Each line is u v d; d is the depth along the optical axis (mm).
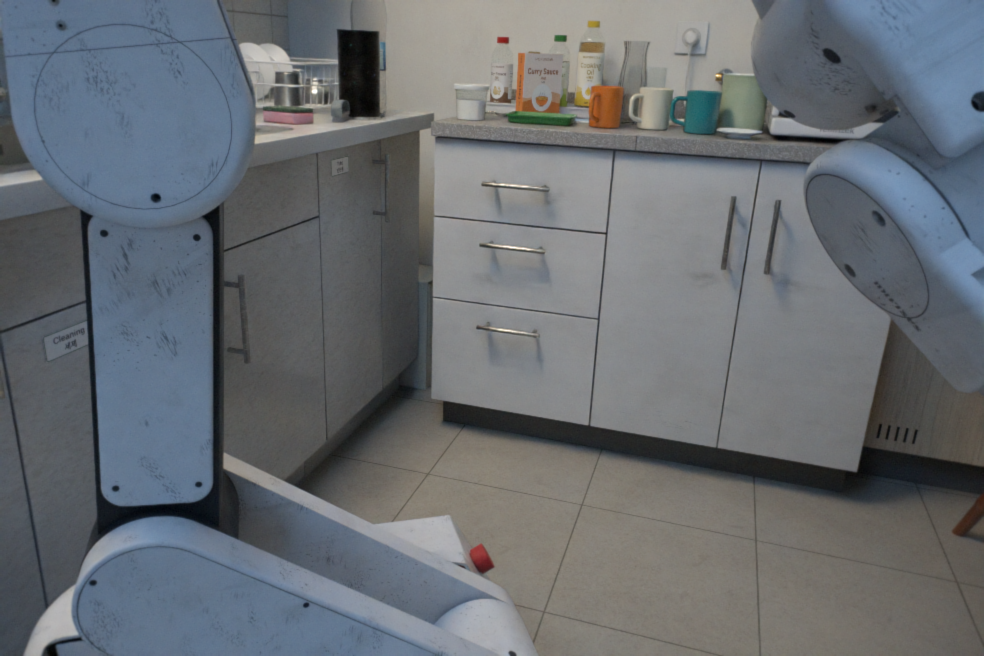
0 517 1014
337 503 1846
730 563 1689
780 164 1716
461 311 2058
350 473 1976
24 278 998
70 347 1082
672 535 1777
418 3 2379
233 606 715
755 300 1822
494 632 925
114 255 625
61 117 537
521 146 1874
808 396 1855
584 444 2160
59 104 534
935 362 326
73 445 1113
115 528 700
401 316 2232
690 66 2206
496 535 1749
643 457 2114
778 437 1907
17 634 1069
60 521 1111
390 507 1838
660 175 1798
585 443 2158
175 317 654
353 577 923
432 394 2164
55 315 1052
